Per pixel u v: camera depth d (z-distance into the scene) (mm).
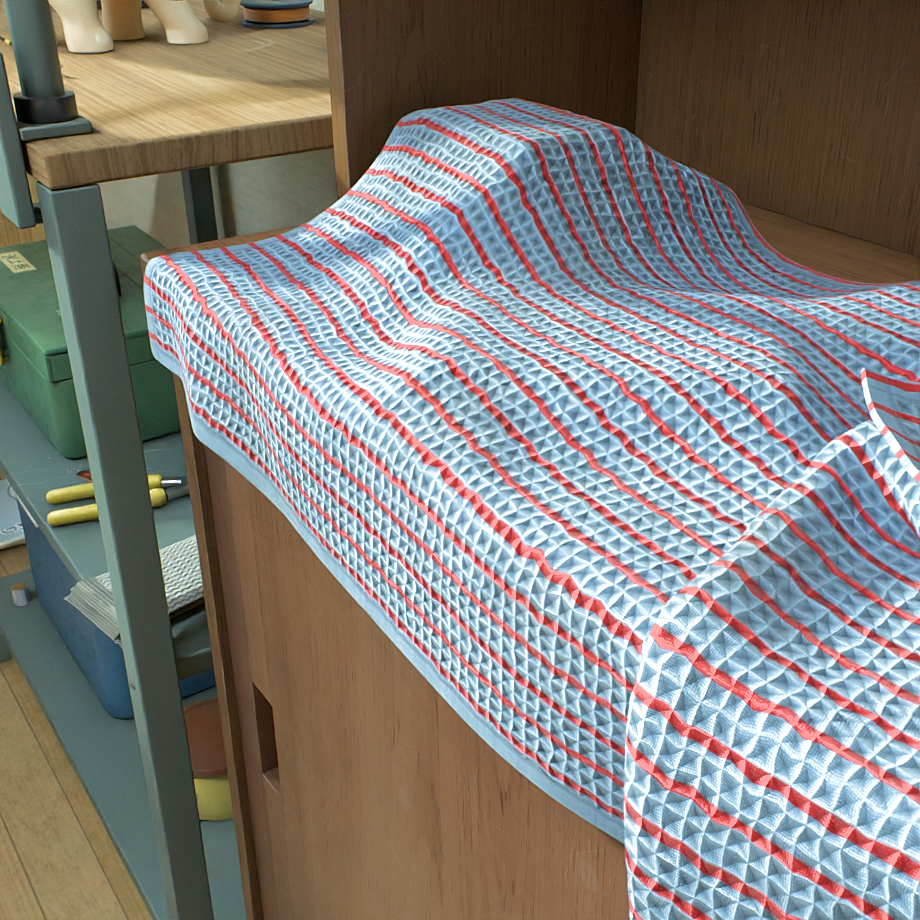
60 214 745
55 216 744
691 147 837
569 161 646
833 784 323
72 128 760
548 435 486
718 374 507
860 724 338
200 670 956
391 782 659
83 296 773
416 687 595
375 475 510
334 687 696
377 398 519
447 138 682
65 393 1202
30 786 1529
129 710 1436
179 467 1224
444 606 485
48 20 739
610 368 513
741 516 439
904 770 322
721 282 651
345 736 702
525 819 532
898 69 684
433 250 623
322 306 624
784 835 334
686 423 486
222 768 1255
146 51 1036
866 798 316
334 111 757
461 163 662
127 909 1356
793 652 364
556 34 811
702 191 689
